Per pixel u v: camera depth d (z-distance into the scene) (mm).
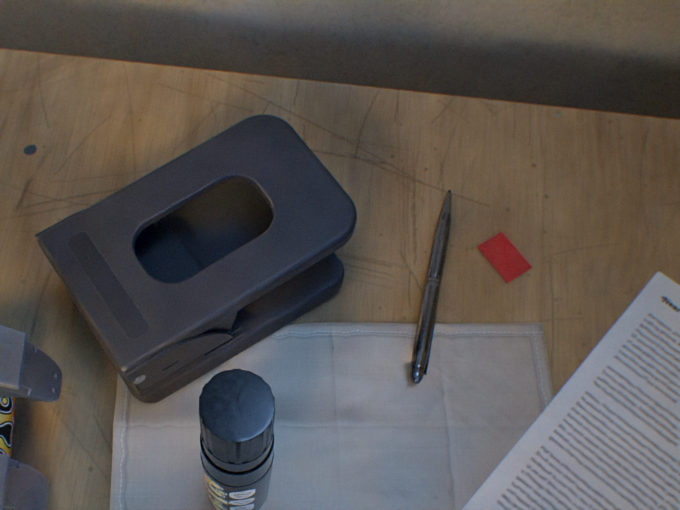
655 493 442
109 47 769
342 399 461
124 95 541
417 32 700
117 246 430
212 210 488
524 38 690
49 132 530
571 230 502
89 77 546
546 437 452
